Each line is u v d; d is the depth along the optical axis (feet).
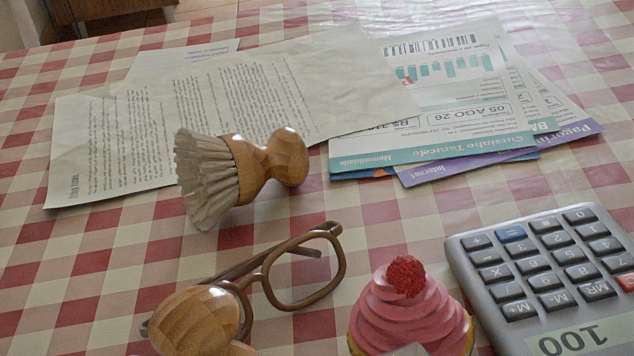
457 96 2.374
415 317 1.457
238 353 1.477
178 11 10.285
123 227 2.149
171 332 1.384
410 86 2.466
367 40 2.765
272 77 2.688
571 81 2.361
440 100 2.372
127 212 2.201
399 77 2.522
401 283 1.448
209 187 1.944
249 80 2.697
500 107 2.288
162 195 2.239
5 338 1.880
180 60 2.908
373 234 1.953
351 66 2.625
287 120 2.446
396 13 2.930
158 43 3.065
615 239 1.719
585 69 2.402
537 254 1.734
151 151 2.430
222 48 2.924
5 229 2.235
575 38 2.561
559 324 1.556
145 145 2.464
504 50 2.550
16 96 2.895
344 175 2.154
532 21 2.702
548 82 2.361
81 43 3.183
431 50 2.629
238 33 3.019
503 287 1.653
